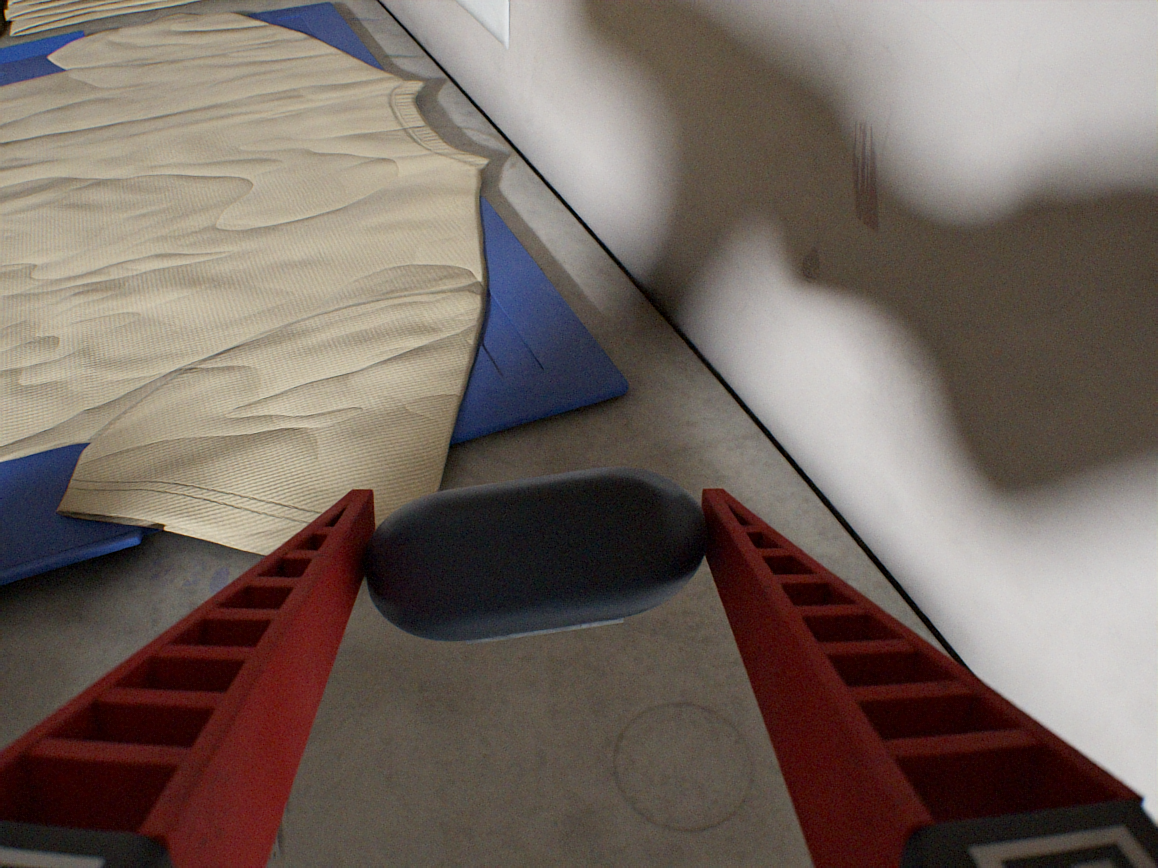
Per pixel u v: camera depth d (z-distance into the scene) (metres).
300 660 0.111
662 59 0.478
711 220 0.481
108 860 0.063
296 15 0.875
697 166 0.478
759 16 0.393
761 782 0.340
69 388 0.457
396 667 0.368
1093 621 0.312
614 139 0.555
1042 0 0.260
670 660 0.378
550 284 0.550
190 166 0.629
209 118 0.686
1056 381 0.302
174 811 0.070
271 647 0.101
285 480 0.416
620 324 0.541
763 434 0.481
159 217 0.578
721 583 0.149
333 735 0.344
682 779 0.340
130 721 0.088
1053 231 0.286
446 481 0.444
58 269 0.532
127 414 0.446
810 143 0.389
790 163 0.406
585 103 0.576
